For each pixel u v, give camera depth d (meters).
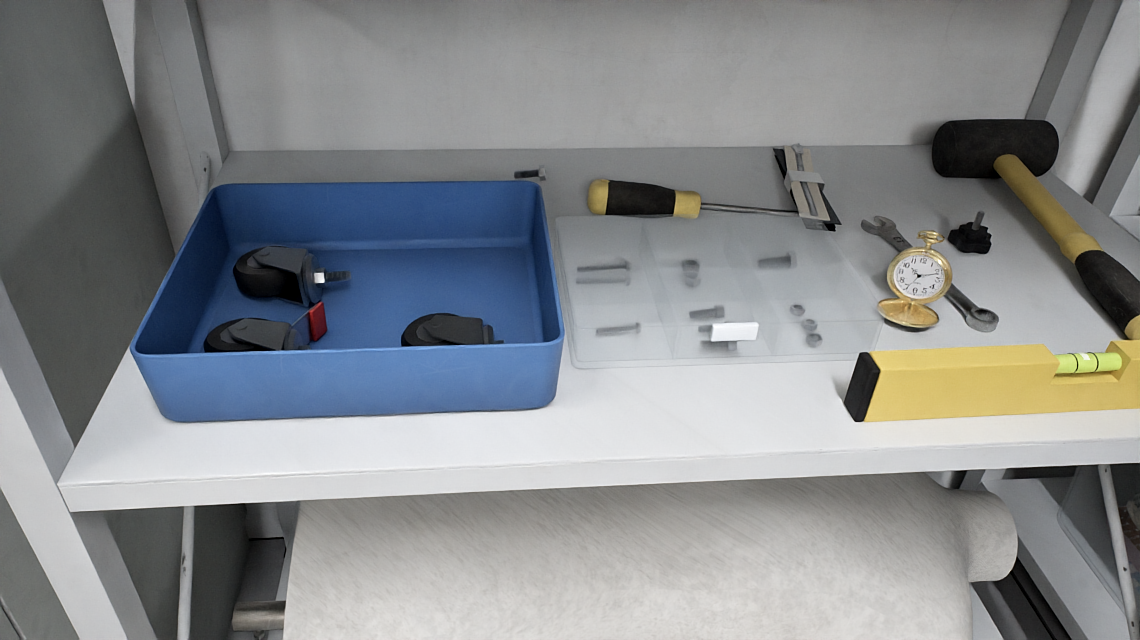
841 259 0.648
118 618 0.566
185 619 0.725
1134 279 0.653
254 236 0.688
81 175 0.701
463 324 0.564
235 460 0.506
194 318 0.594
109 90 0.760
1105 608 1.010
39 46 0.641
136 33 0.774
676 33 0.819
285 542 1.160
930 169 0.864
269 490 0.506
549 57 0.822
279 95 0.820
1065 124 0.883
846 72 0.859
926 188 0.829
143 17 0.767
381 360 0.506
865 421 0.550
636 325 0.614
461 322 0.566
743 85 0.857
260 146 0.849
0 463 0.474
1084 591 1.029
